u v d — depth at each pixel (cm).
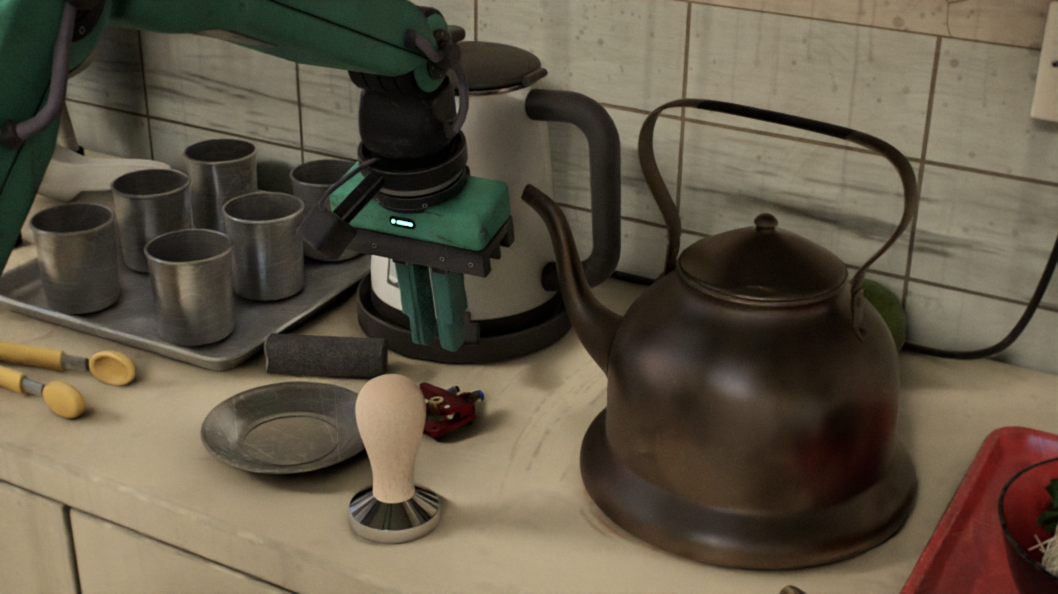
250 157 131.1
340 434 101.1
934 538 87.5
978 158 108.2
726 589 86.1
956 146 108.7
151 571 97.7
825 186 115.2
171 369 110.4
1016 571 77.9
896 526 90.5
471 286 110.1
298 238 120.0
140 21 59.3
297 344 108.9
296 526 91.6
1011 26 103.4
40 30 53.1
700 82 117.2
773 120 85.8
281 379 109.2
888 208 113.2
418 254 93.5
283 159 142.9
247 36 69.8
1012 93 105.1
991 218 109.4
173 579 96.8
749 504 87.3
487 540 90.4
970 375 110.5
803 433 85.4
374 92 88.4
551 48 122.9
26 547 104.0
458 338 99.4
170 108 147.9
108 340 114.8
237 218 122.3
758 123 116.0
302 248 121.3
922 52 107.3
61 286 116.7
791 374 85.2
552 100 106.6
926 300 114.5
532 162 109.6
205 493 95.0
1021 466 98.3
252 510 93.2
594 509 93.7
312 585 89.5
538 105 107.2
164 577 97.2
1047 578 74.5
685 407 86.6
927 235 112.5
